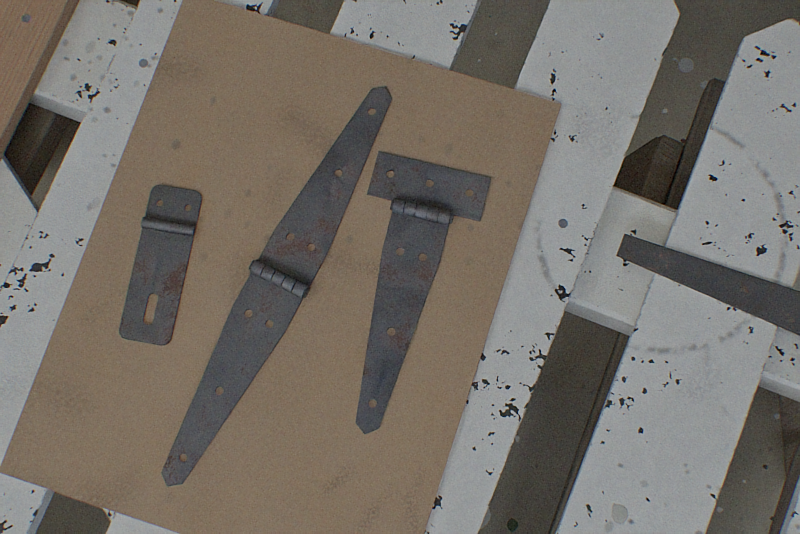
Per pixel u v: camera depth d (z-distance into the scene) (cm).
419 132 98.3
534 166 97.5
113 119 99.6
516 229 96.5
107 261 96.7
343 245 96.6
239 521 92.4
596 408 99.6
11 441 94.0
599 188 97.4
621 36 100.0
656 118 178.7
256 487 92.9
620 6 100.5
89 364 95.1
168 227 96.4
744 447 168.8
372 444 93.3
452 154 97.9
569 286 95.9
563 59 99.7
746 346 94.6
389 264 96.0
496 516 167.6
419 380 94.2
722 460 92.9
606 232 98.4
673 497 92.4
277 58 99.9
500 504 168.0
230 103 99.2
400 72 99.4
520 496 168.1
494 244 96.3
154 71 99.9
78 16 103.3
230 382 94.3
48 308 96.5
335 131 98.5
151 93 99.5
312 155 98.1
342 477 92.9
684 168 103.3
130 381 94.7
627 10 100.5
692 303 95.4
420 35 100.4
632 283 97.5
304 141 98.4
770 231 96.4
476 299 95.4
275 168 98.0
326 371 94.5
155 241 96.8
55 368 95.1
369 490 92.6
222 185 97.8
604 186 97.5
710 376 94.2
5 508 93.4
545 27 100.3
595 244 98.2
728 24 181.4
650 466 92.9
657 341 94.8
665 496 92.4
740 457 168.5
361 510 92.3
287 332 95.2
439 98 98.9
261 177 97.9
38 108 105.8
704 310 95.2
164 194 97.5
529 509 167.7
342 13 101.0
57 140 108.3
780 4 181.9
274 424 93.8
